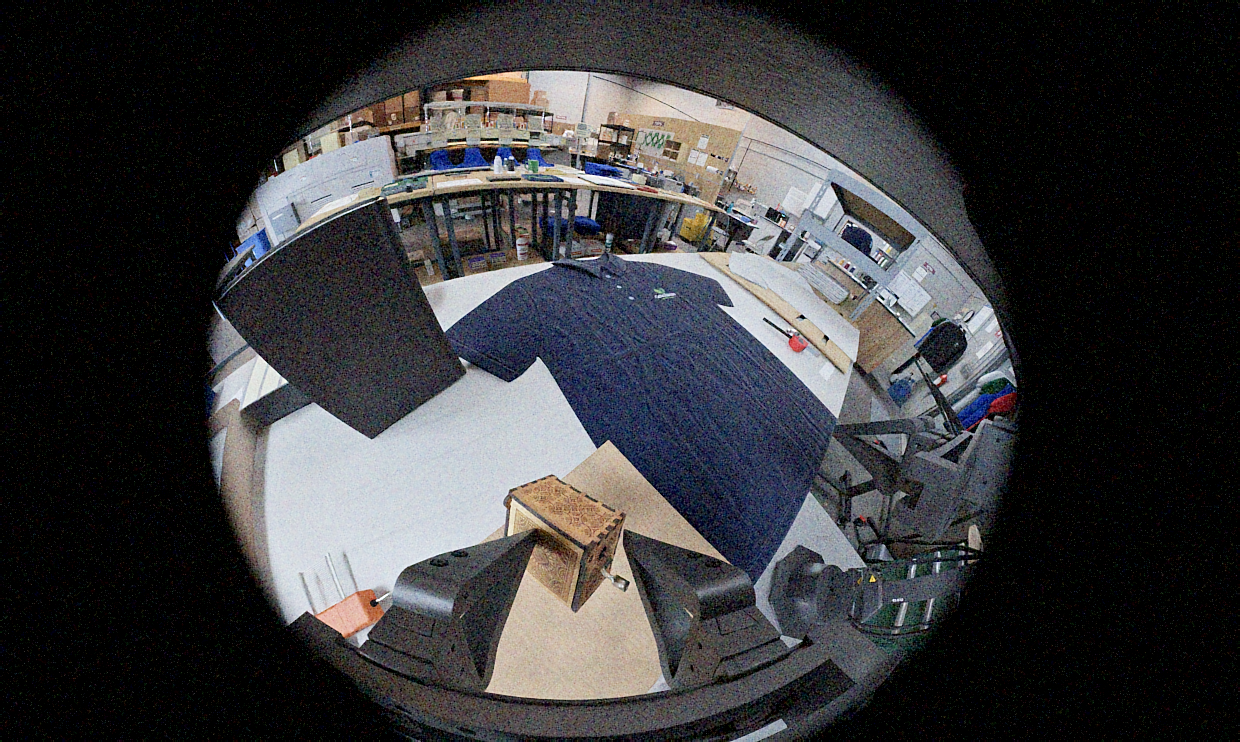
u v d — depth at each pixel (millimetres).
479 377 290
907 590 141
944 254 1742
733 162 4383
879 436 1765
